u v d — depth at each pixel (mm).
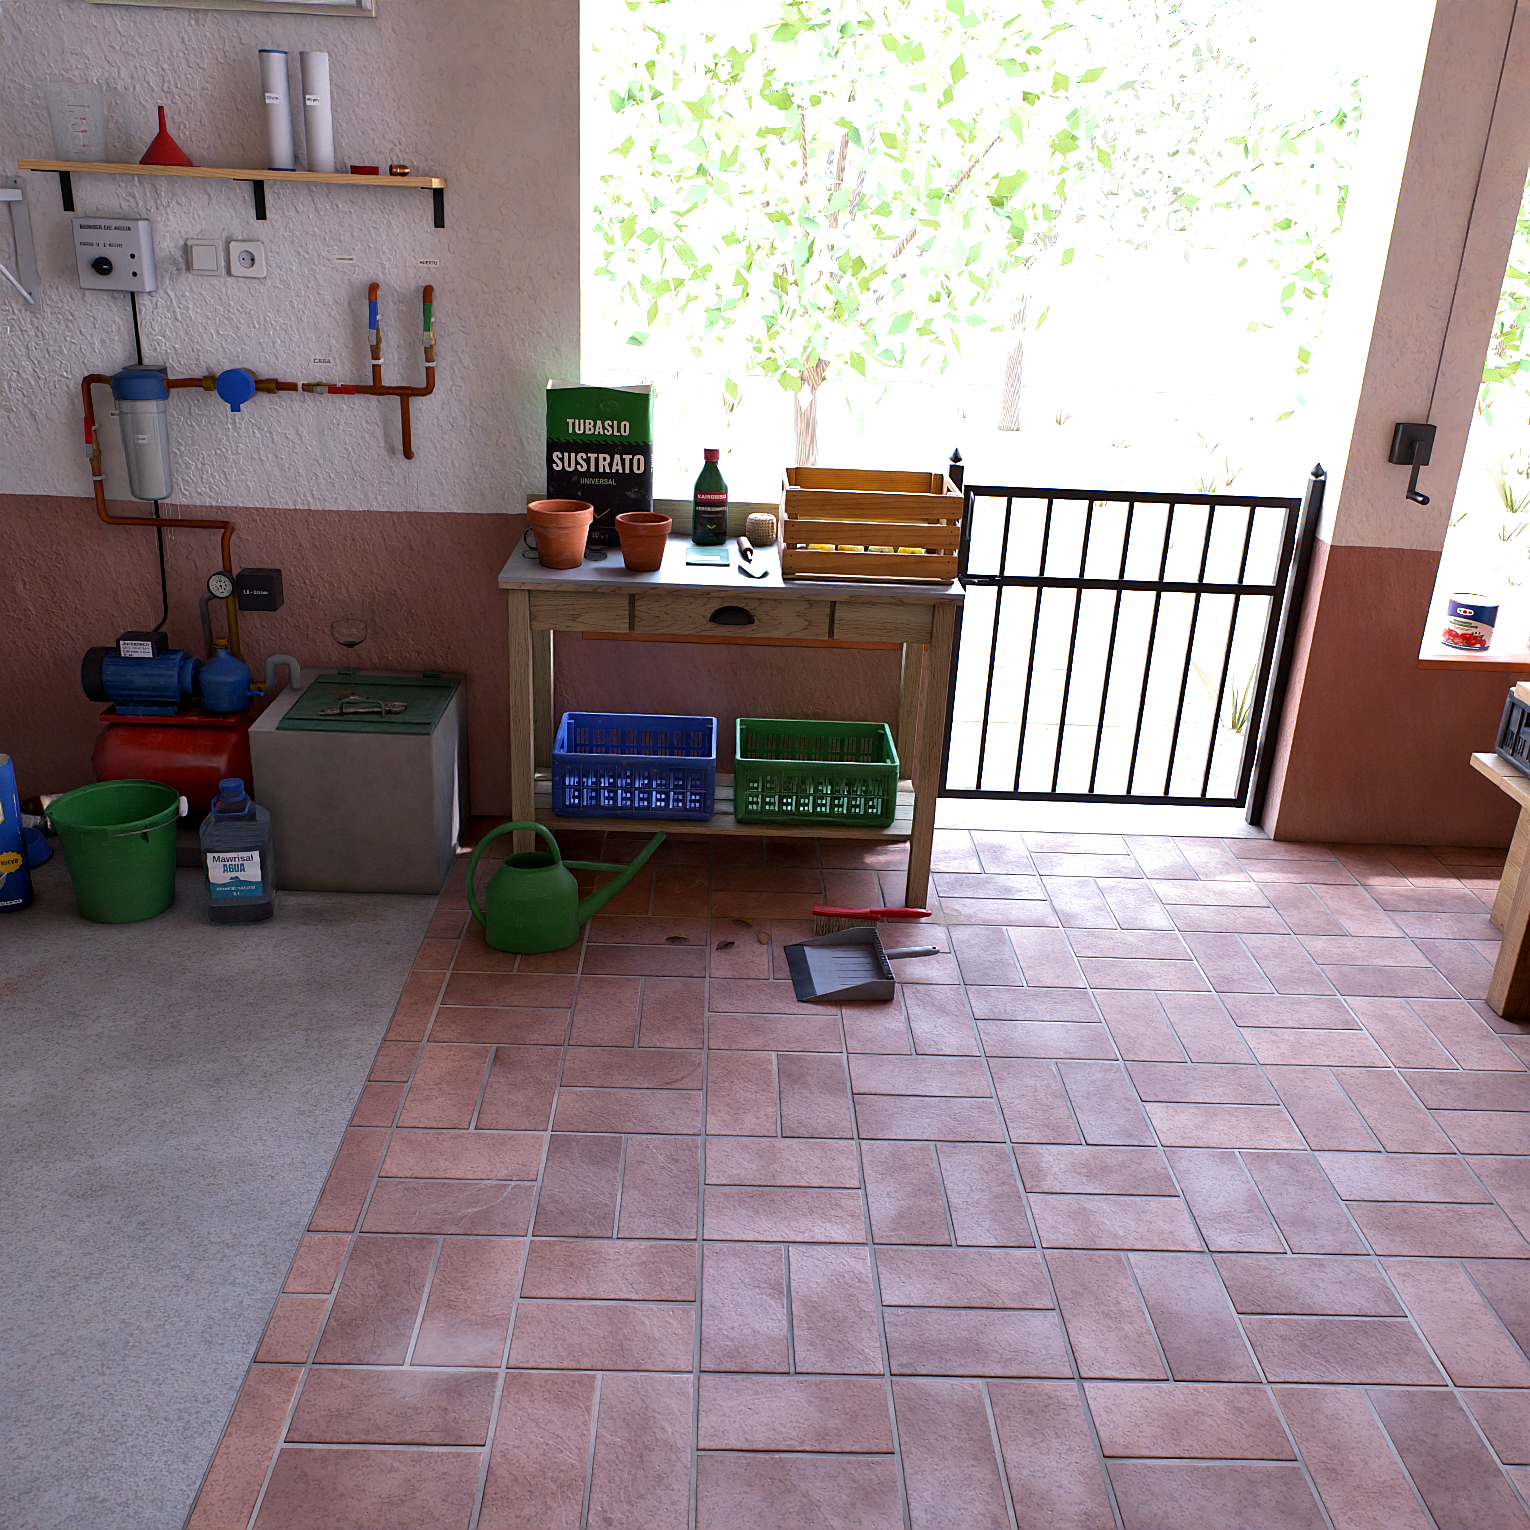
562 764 3476
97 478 3565
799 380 7015
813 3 6345
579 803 3515
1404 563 3750
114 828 3194
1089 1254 2414
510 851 3766
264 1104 2702
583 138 3406
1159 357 13755
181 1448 1970
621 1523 1890
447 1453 1982
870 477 3474
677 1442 2015
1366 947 3473
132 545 3676
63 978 3087
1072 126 6628
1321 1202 2567
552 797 3505
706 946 3343
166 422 3562
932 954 3251
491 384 3541
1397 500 3687
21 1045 2848
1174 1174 2626
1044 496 3776
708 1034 2993
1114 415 11860
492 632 3778
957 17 5836
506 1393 2084
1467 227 3443
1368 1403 2139
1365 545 3730
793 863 3772
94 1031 2905
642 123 6879
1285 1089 2894
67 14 3225
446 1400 2067
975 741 4692
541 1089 2785
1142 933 3491
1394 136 3444
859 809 3534
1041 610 6241
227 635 3769
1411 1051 3047
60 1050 2838
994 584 3858
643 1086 2809
